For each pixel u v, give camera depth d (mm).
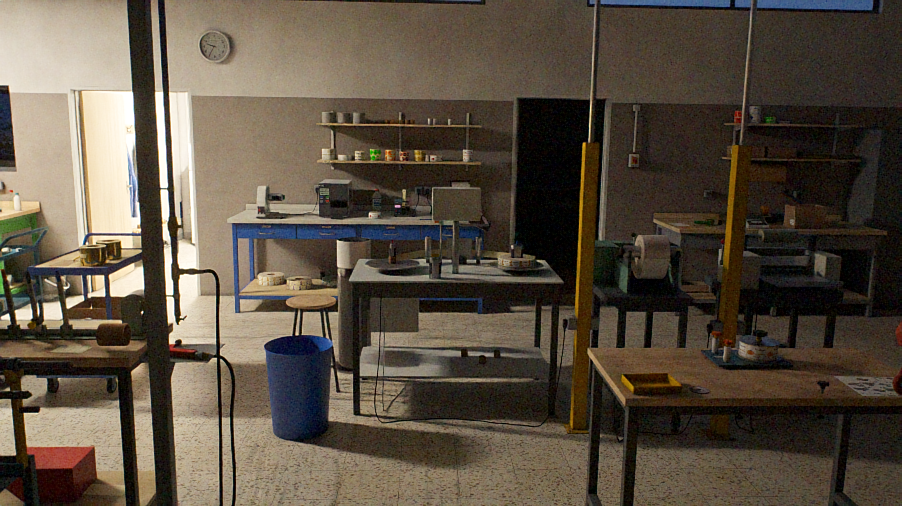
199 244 7527
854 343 6269
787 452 4137
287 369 4089
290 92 7300
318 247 7583
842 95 7532
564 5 7262
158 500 2782
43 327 2995
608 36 7332
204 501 3508
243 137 7358
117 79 7210
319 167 7441
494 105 7405
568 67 7369
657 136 7527
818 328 6724
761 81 7473
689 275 7800
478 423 4471
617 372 2858
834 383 2772
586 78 7396
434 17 7231
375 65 7288
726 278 4158
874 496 3655
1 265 6776
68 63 7165
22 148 7287
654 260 4204
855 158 7582
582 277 4212
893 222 7321
